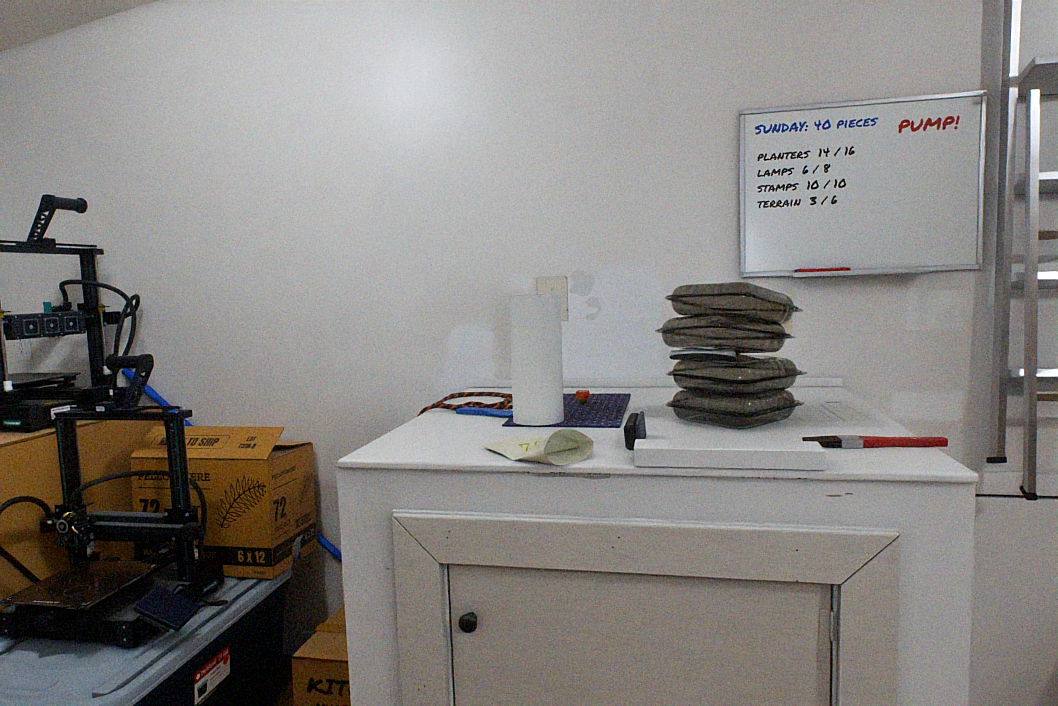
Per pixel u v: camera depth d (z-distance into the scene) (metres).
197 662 1.650
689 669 1.174
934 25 1.745
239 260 2.211
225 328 2.246
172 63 2.188
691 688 1.176
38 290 2.379
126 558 2.144
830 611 1.112
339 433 2.201
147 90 2.216
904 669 1.101
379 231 2.104
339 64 2.076
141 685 1.467
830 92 1.810
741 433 1.353
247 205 2.185
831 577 1.086
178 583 1.783
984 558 1.833
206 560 1.991
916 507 1.072
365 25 2.047
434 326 2.099
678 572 1.135
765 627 1.140
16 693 1.449
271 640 1.999
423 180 2.059
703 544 1.122
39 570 1.855
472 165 2.024
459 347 2.088
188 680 1.640
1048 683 1.832
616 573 1.183
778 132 1.836
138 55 2.210
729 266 1.906
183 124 2.202
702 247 1.915
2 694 1.452
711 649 1.162
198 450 2.001
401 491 1.248
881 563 1.068
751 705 1.158
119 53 2.222
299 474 2.105
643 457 1.136
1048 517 1.791
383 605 1.279
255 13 2.113
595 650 1.204
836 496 1.095
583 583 1.196
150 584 1.748
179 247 2.250
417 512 1.234
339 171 2.110
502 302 2.048
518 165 1.997
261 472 1.941
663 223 1.930
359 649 1.299
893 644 1.077
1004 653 1.847
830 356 1.876
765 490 1.116
